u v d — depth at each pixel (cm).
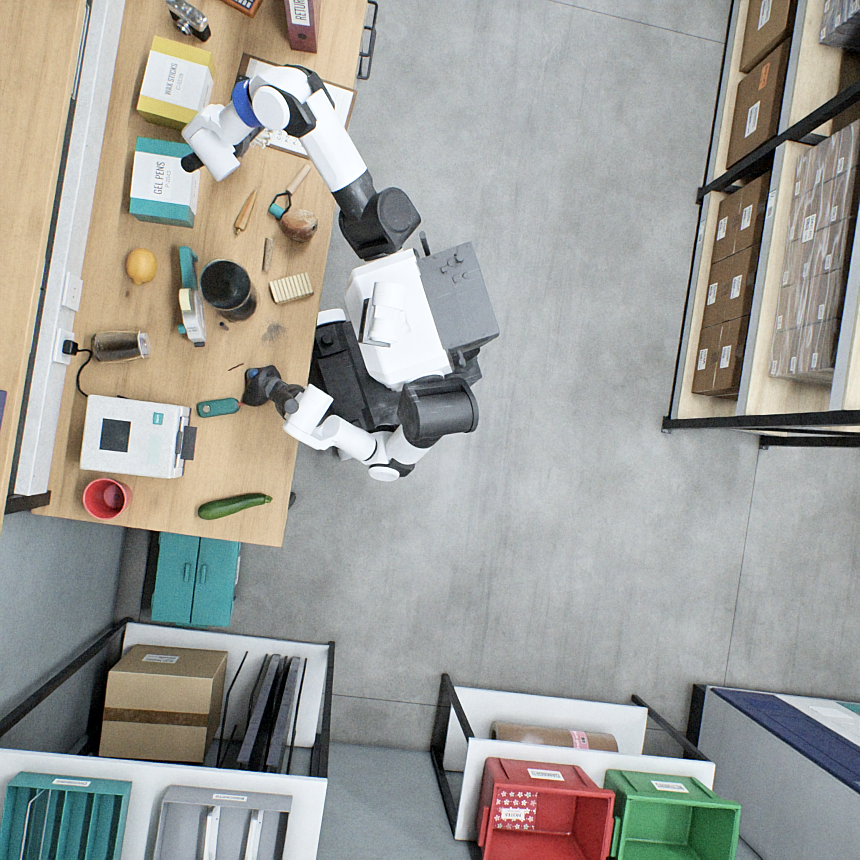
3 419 101.3
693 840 223.8
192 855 157.3
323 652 264.4
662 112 289.4
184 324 168.5
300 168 181.3
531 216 282.2
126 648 254.5
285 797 159.1
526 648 283.5
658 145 289.3
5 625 171.7
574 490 285.6
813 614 300.7
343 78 182.6
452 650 279.3
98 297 174.7
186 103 170.0
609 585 288.1
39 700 182.8
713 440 293.7
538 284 282.8
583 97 284.7
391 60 273.9
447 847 212.8
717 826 213.4
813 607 300.7
